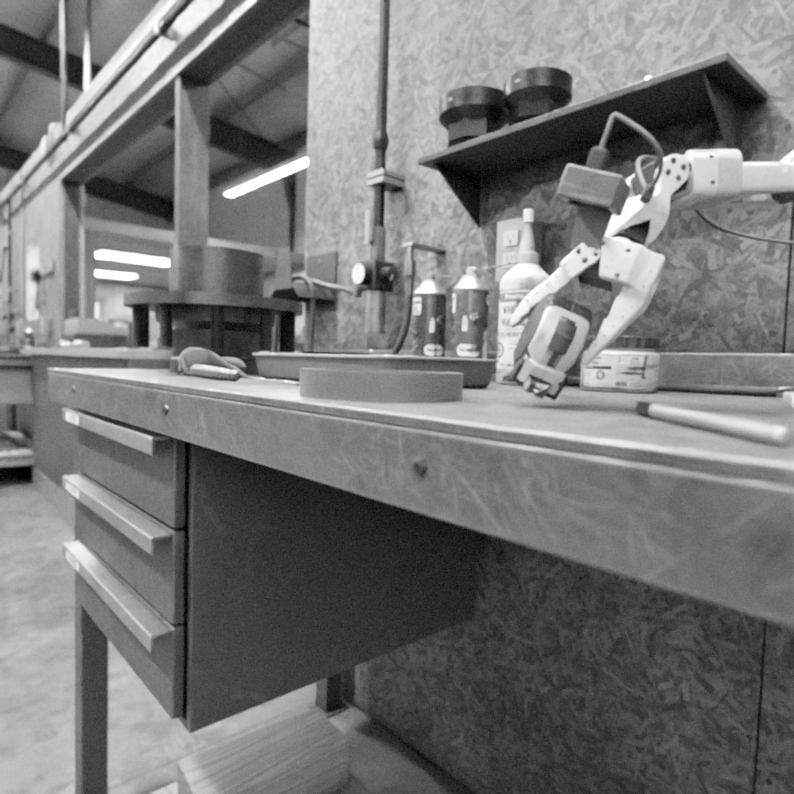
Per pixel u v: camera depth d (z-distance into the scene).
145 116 2.876
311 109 1.687
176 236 2.479
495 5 1.186
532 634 1.141
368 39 1.489
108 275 11.141
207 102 2.511
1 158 10.803
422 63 1.345
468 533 1.098
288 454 0.471
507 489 0.307
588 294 1.041
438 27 1.305
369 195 1.496
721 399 0.691
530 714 1.147
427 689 1.363
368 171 1.497
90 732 1.150
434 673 1.345
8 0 6.667
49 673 1.693
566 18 1.065
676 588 0.243
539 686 1.131
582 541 0.275
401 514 0.980
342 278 1.587
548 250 1.101
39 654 1.797
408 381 0.470
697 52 0.897
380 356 0.688
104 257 9.053
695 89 0.802
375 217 1.381
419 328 1.124
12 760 1.329
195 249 1.047
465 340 1.035
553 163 1.090
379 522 0.949
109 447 0.937
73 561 1.015
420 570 1.019
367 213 1.367
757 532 0.220
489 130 1.084
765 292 0.834
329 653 0.897
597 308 1.028
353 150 1.543
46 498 3.626
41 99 9.043
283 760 1.096
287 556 0.836
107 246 8.299
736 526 0.225
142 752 1.369
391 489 0.377
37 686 1.625
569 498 0.280
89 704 1.146
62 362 3.274
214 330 0.996
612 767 1.020
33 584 2.334
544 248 1.108
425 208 1.345
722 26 0.871
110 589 0.871
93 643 1.144
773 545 0.216
